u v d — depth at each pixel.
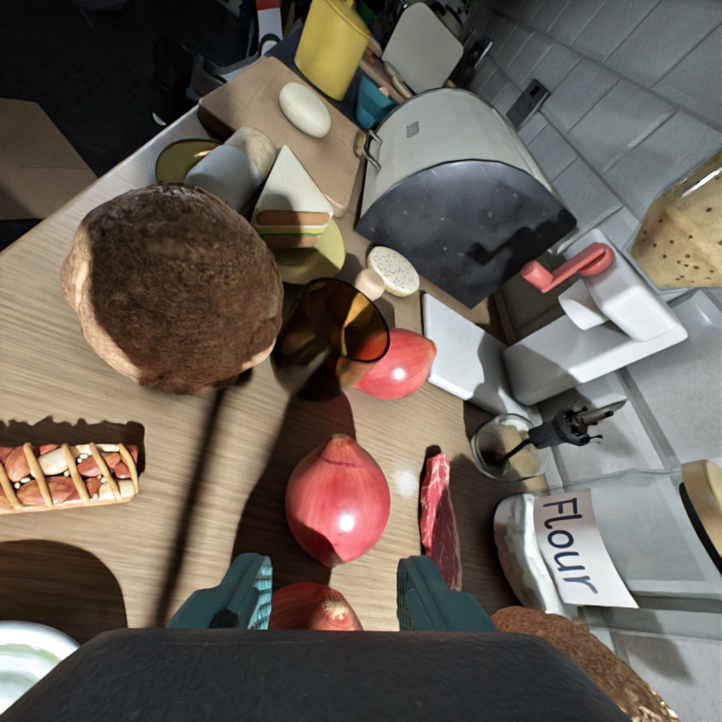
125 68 1.817
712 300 0.348
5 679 0.122
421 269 0.501
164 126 1.763
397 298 0.438
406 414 0.335
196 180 0.253
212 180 0.253
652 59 0.531
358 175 0.568
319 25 0.600
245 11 3.024
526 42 0.961
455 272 0.499
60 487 0.152
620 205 0.487
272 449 0.235
